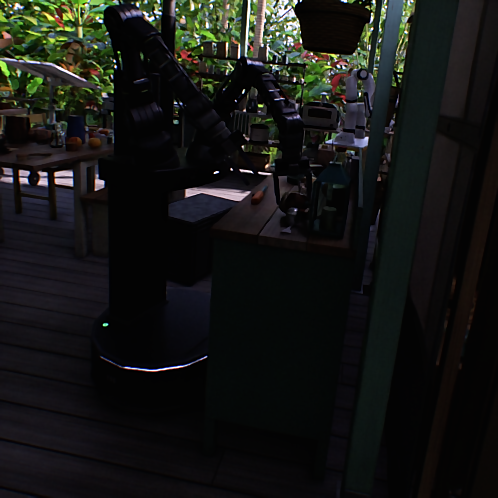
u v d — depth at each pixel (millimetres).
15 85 8930
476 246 975
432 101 963
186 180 1437
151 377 1480
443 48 935
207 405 1370
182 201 2870
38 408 1546
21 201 3744
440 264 1171
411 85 961
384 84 2404
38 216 3428
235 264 1242
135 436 1465
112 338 1599
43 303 2208
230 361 1320
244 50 5738
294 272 1221
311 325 1251
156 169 1357
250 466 1397
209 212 2696
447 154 1247
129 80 1233
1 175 4331
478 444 1079
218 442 1476
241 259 1236
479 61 1047
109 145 2968
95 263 2717
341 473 1407
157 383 1493
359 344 2141
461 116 1143
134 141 1354
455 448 1278
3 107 3903
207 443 1404
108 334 1620
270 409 1338
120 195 1583
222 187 4964
